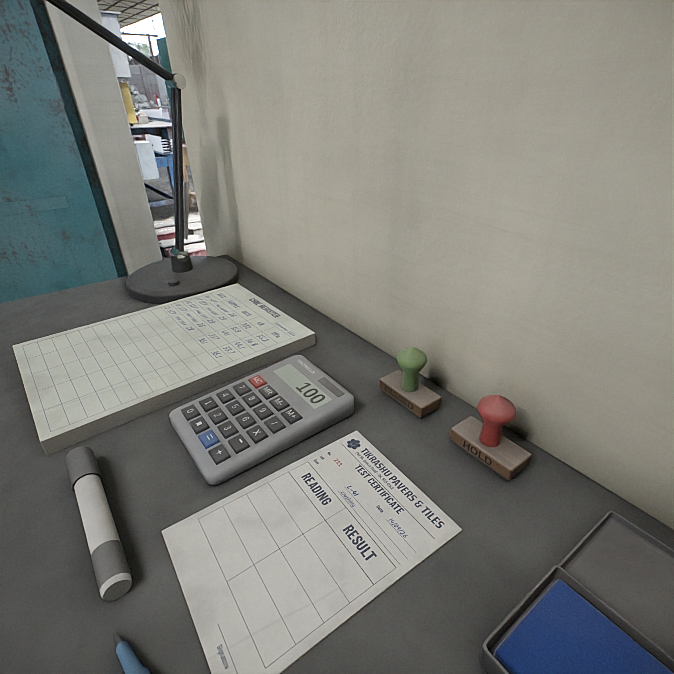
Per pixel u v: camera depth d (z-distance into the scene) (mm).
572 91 261
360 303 506
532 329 332
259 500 315
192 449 347
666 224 244
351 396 390
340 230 493
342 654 231
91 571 274
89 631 245
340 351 495
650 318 265
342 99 422
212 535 291
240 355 462
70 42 1424
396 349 478
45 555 285
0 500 324
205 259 722
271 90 517
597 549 277
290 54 466
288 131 515
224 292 609
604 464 320
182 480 334
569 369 318
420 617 246
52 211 1558
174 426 377
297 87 474
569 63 258
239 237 736
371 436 372
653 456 290
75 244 1641
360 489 322
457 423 385
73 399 401
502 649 220
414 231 399
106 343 490
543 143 283
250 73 543
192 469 344
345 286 520
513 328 345
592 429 319
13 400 428
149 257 1828
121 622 248
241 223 711
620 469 312
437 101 337
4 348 515
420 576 266
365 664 227
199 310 560
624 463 308
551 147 280
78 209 1604
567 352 315
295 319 567
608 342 289
